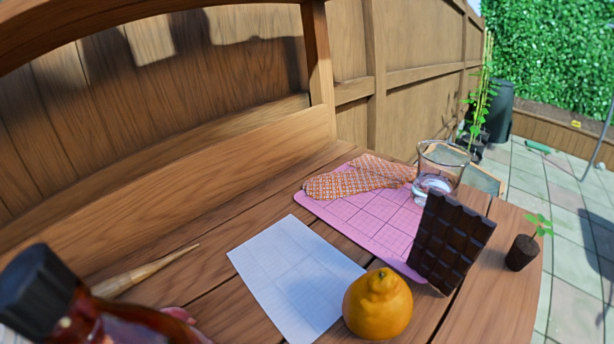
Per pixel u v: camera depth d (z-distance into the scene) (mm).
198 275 262
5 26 57
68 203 266
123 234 286
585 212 864
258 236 317
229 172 391
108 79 285
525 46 1954
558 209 1022
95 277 252
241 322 202
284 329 191
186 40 356
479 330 140
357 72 714
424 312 178
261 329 194
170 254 285
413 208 313
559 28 1373
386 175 389
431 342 149
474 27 1919
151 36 308
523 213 244
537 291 141
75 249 229
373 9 594
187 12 331
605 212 743
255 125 495
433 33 1065
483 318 148
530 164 1608
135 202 289
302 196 386
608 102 1078
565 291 558
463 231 149
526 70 2146
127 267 275
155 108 368
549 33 1530
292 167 491
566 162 1460
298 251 283
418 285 207
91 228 245
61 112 241
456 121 2010
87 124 283
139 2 181
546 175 1392
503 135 2036
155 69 339
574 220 870
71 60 224
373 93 758
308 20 411
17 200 205
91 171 312
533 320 119
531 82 2147
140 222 303
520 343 108
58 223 204
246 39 435
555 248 793
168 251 305
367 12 614
